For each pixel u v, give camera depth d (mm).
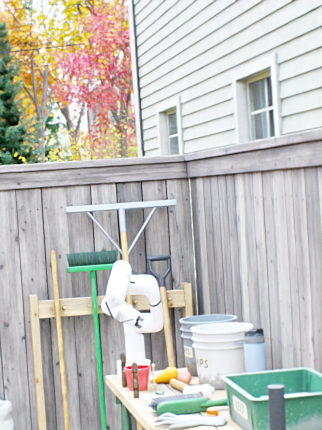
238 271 4658
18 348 5395
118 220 5451
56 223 5402
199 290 5430
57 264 5409
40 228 5393
